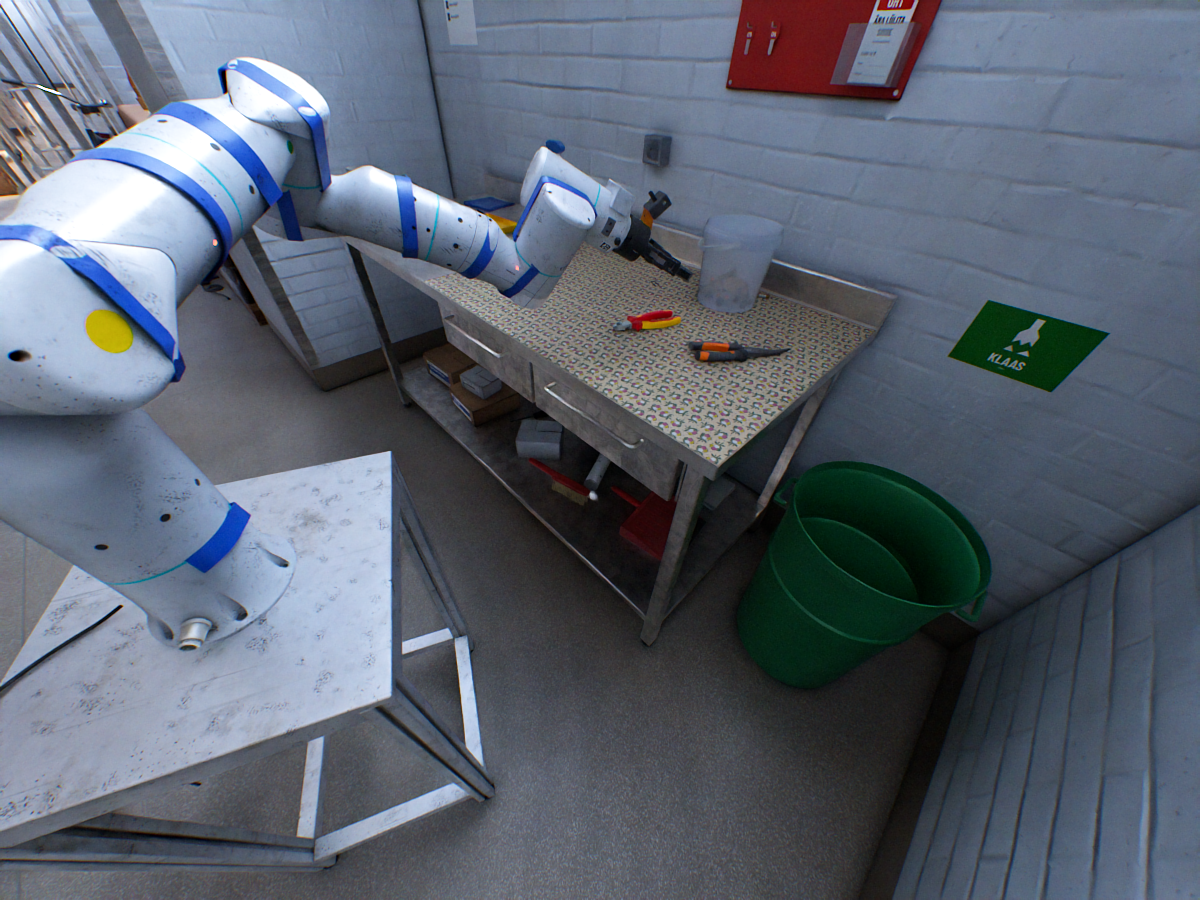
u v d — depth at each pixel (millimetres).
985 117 775
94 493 348
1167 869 476
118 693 445
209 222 381
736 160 1119
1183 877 459
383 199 592
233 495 646
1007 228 820
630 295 1136
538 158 687
